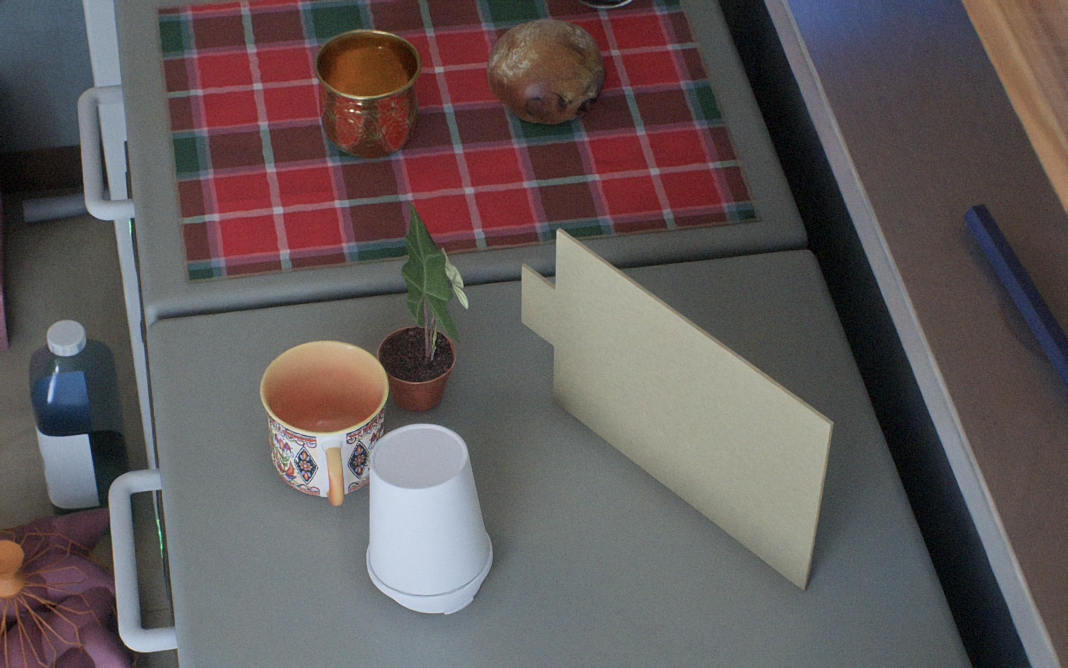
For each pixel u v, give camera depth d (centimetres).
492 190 193.4
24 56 304.3
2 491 284.4
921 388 96.2
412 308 164.8
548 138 198.1
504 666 160.6
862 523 170.3
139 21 207.3
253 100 200.3
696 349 159.2
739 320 184.1
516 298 185.0
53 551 259.5
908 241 99.5
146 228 189.3
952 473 181.9
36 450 289.0
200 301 184.1
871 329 199.0
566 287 167.4
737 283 187.0
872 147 103.6
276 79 202.3
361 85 198.8
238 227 189.5
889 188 101.8
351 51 195.8
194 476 171.4
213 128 197.6
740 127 200.0
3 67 304.9
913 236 99.7
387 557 160.6
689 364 160.9
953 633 163.8
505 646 161.7
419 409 175.6
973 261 98.8
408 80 196.5
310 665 160.1
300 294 185.3
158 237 188.5
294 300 185.4
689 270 187.8
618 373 168.5
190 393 177.0
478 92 202.0
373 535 161.2
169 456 172.8
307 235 189.1
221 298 184.4
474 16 209.1
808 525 160.8
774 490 161.6
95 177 196.1
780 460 159.0
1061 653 84.8
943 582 187.3
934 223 100.3
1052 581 87.1
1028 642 86.9
